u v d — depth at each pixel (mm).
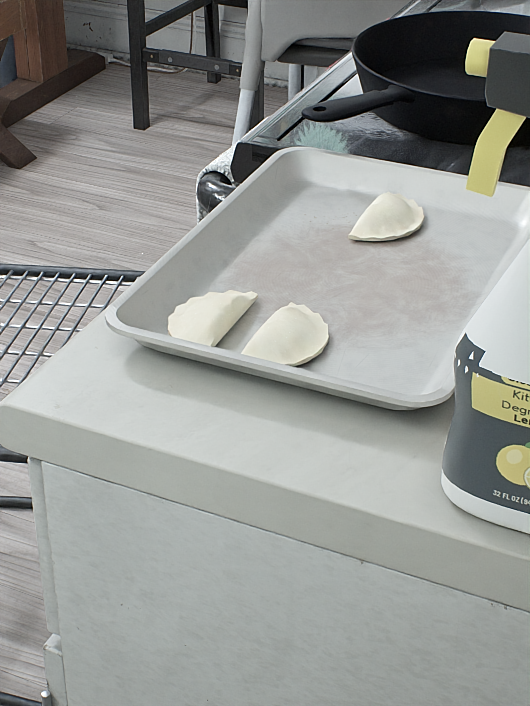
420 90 1108
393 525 693
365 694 772
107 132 3489
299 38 2189
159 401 784
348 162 1045
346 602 739
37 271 1868
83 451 771
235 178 1155
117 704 888
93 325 861
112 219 3031
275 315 840
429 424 766
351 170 1045
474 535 679
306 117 1044
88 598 842
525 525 674
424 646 729
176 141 3440
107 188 3179
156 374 810
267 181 1022
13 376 2446
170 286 885
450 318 870
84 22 4000
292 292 899
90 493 788
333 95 1235
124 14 3924
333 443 748
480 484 674
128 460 758
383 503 701
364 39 1241
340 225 990
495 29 1304
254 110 3324
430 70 1281
